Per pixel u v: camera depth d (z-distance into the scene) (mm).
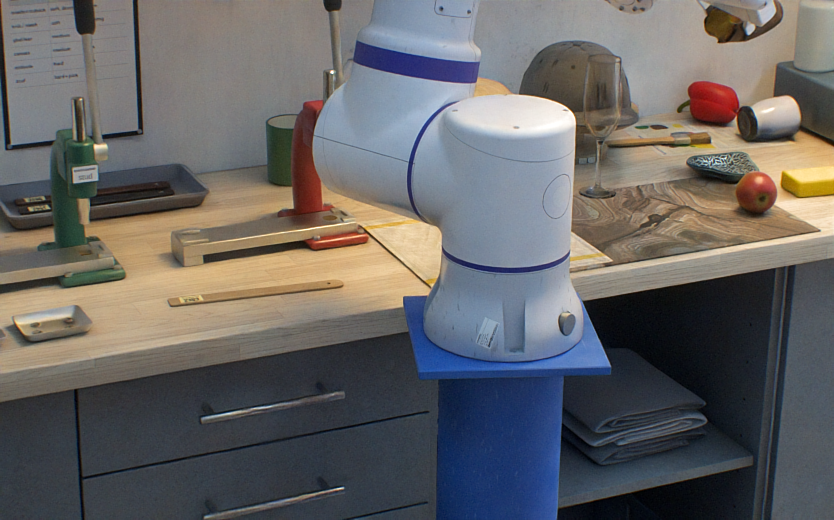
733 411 2882
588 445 2828
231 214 2699
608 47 3140
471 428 2219
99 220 2666
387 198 2222
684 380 3006
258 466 2422
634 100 3201
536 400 2207
